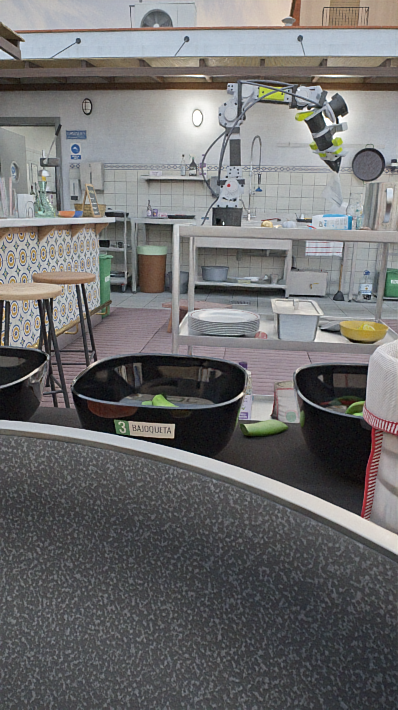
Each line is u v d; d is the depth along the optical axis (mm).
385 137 6125
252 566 120
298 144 6249
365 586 101
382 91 5999
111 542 140
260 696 113
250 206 6501
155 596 133
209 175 6454
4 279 2777
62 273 2641
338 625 105
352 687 101
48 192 4142
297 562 112
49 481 146
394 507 258
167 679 125
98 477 141
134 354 522
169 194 6573
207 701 119
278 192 6419
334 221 1848
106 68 5208
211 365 515
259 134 6274
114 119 6415
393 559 96
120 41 6171
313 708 105
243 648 119
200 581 128
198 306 4118
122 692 128
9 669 138
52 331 2126
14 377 539
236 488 122
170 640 128
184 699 121
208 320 1885
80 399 400
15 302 2925
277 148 6294
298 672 110
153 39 6125
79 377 447
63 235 3611
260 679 114
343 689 102
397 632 95
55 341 2136
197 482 128
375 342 1780
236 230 1643
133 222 6024
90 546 142
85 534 143
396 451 254
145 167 6517
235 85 1647
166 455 133
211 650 123
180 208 6603
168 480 133
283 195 6422
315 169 6300
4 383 541
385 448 262
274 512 116
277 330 1816
